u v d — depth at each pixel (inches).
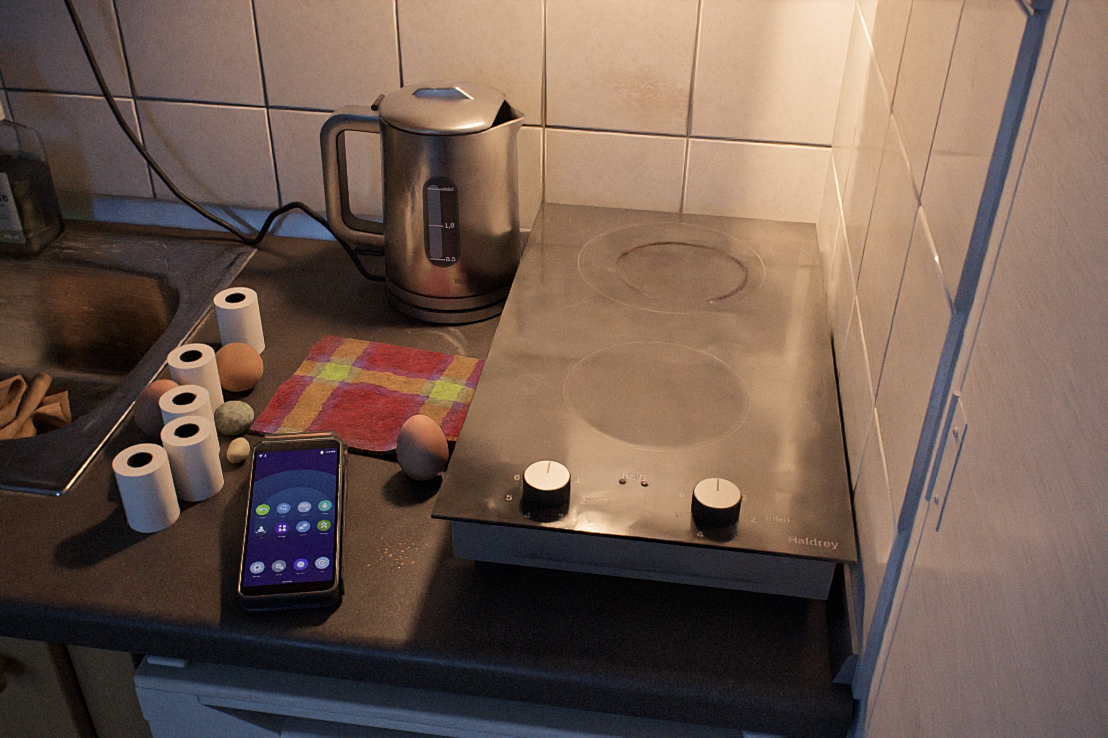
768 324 37.99
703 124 44.32
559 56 43.59
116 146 48.69
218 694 32.06
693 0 41.65
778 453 32.05
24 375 49.75
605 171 46.07
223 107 46.90
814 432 32.92
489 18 43.14
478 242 41.80
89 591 31.28
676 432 32.80
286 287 45.72
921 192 26.07
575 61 43.61
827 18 41.33
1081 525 14.59
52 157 49.47
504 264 43.16
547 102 44.73
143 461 33.17
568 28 42.92
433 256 41.79
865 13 37.88
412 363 40.86
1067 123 16.61
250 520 32.05
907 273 26.69
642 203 46.65
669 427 33.00
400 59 44.67
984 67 21.22
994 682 17.63
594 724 31.09
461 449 31.95
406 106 40.24
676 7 41.89
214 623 30.45
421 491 35.13
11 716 35.24
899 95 29.96
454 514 29.62
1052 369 16.27
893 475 26.15
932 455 23.46
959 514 20.61
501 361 35.80
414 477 34.91
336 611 30.82
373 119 41.46
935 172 24.64
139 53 46.05
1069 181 16.29
